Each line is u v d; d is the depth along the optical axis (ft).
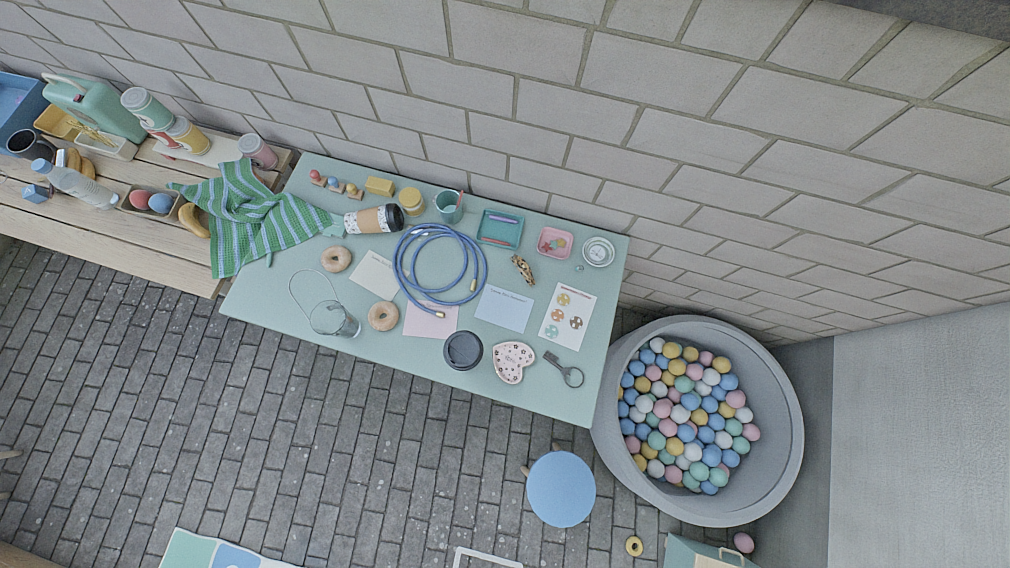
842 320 4.175
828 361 4.600
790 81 1.903
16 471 5.197
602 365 3.353
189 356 5.700
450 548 4.938
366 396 5.524
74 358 5.683
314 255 3.669
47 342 5.753
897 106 1.858
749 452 5.125
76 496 5.115
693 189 2.884
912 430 3.457
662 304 5.321
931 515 3.126
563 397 3.268
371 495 5.126
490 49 2.251
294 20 2.472
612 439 4.460
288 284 3.567
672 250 3.841
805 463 4.512
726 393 5.082
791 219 2.873
